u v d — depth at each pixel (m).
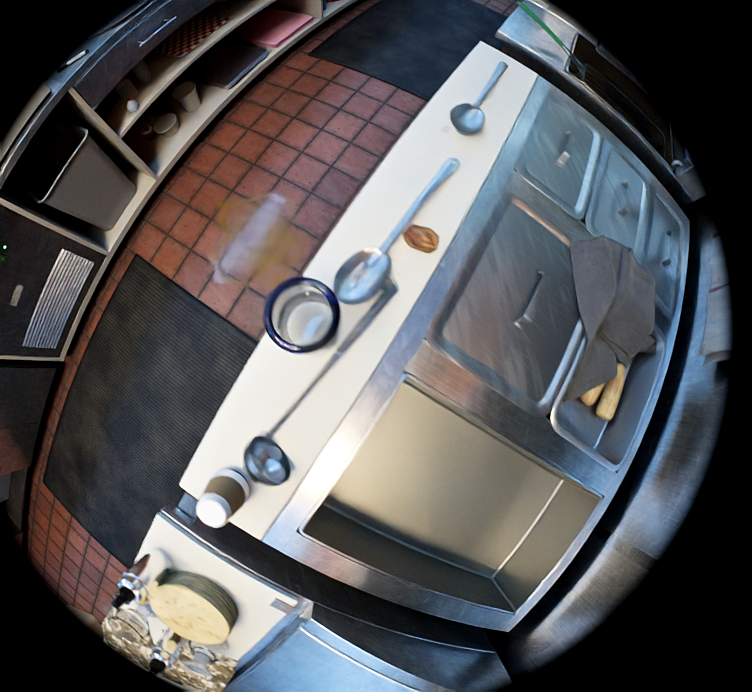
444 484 0.661
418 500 0.659
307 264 1.418
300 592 0.471
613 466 0.500
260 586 0.448
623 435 0.534
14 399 1.008
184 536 0.455
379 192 0.539
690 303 0.528
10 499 1.196
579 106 0.564
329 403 0.515
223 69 1.346
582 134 0.557
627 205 0.514
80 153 0.849
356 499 0.660
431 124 0.551
